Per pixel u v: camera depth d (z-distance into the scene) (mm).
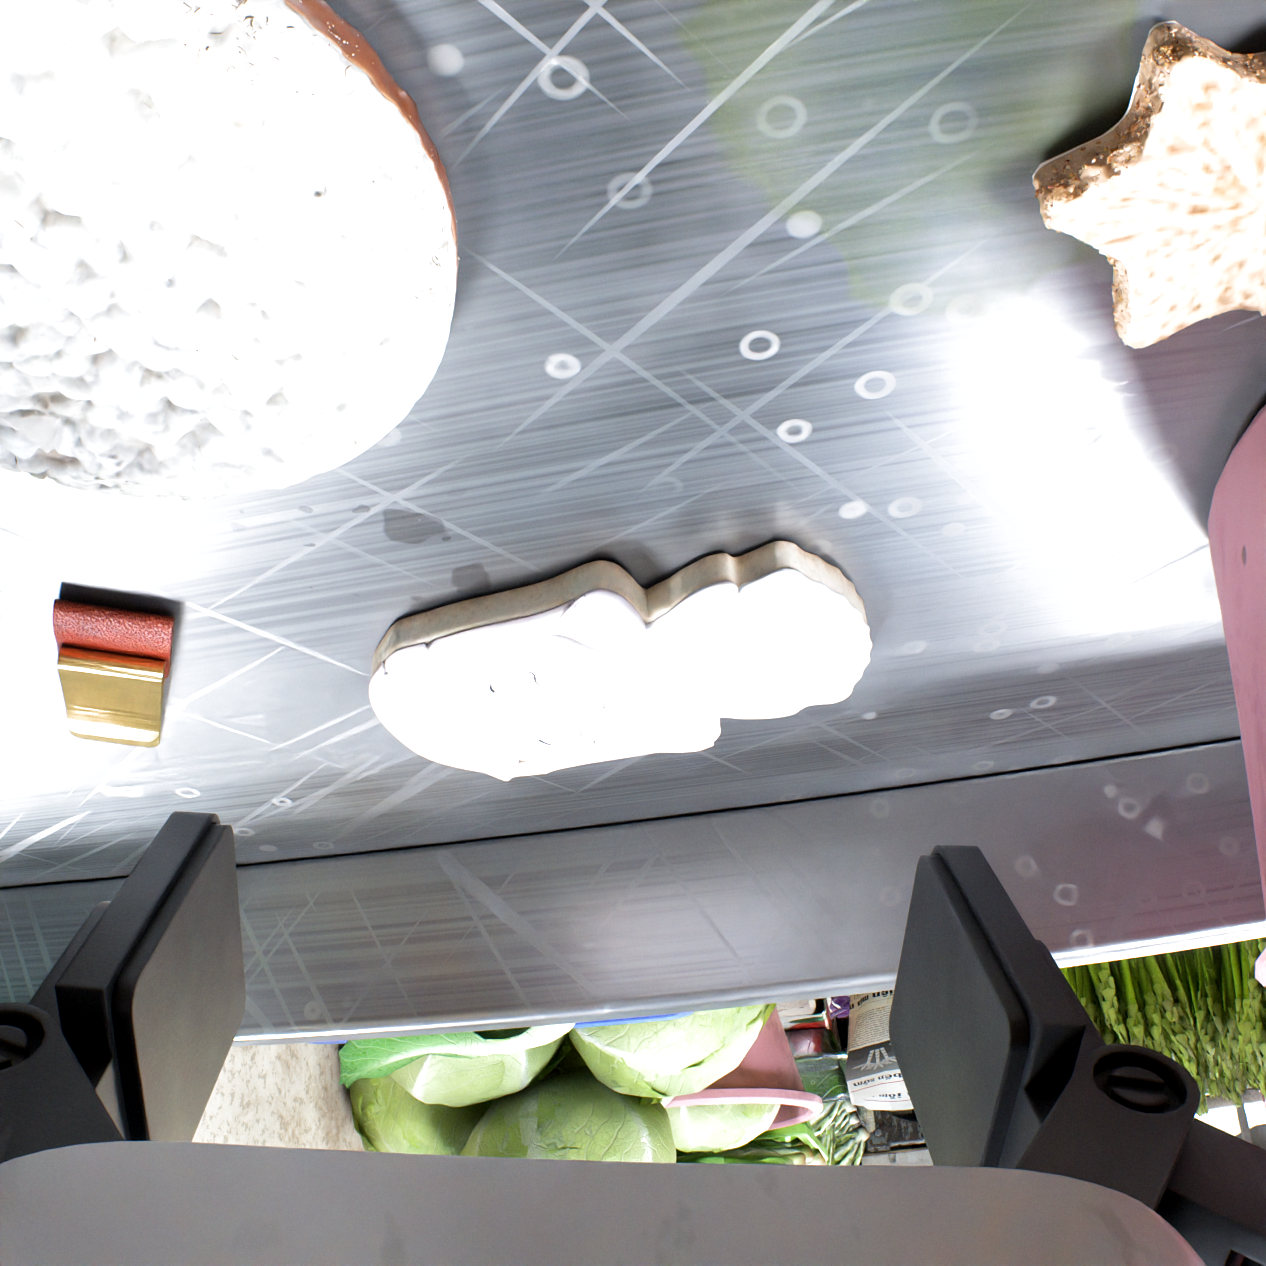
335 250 132
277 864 322
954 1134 127
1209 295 142
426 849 315
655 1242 77
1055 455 186
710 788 293
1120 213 131
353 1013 295
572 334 160
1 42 105
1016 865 280
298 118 118
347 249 132
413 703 227
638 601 209
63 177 119
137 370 146
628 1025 758
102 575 202
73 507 186
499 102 128
